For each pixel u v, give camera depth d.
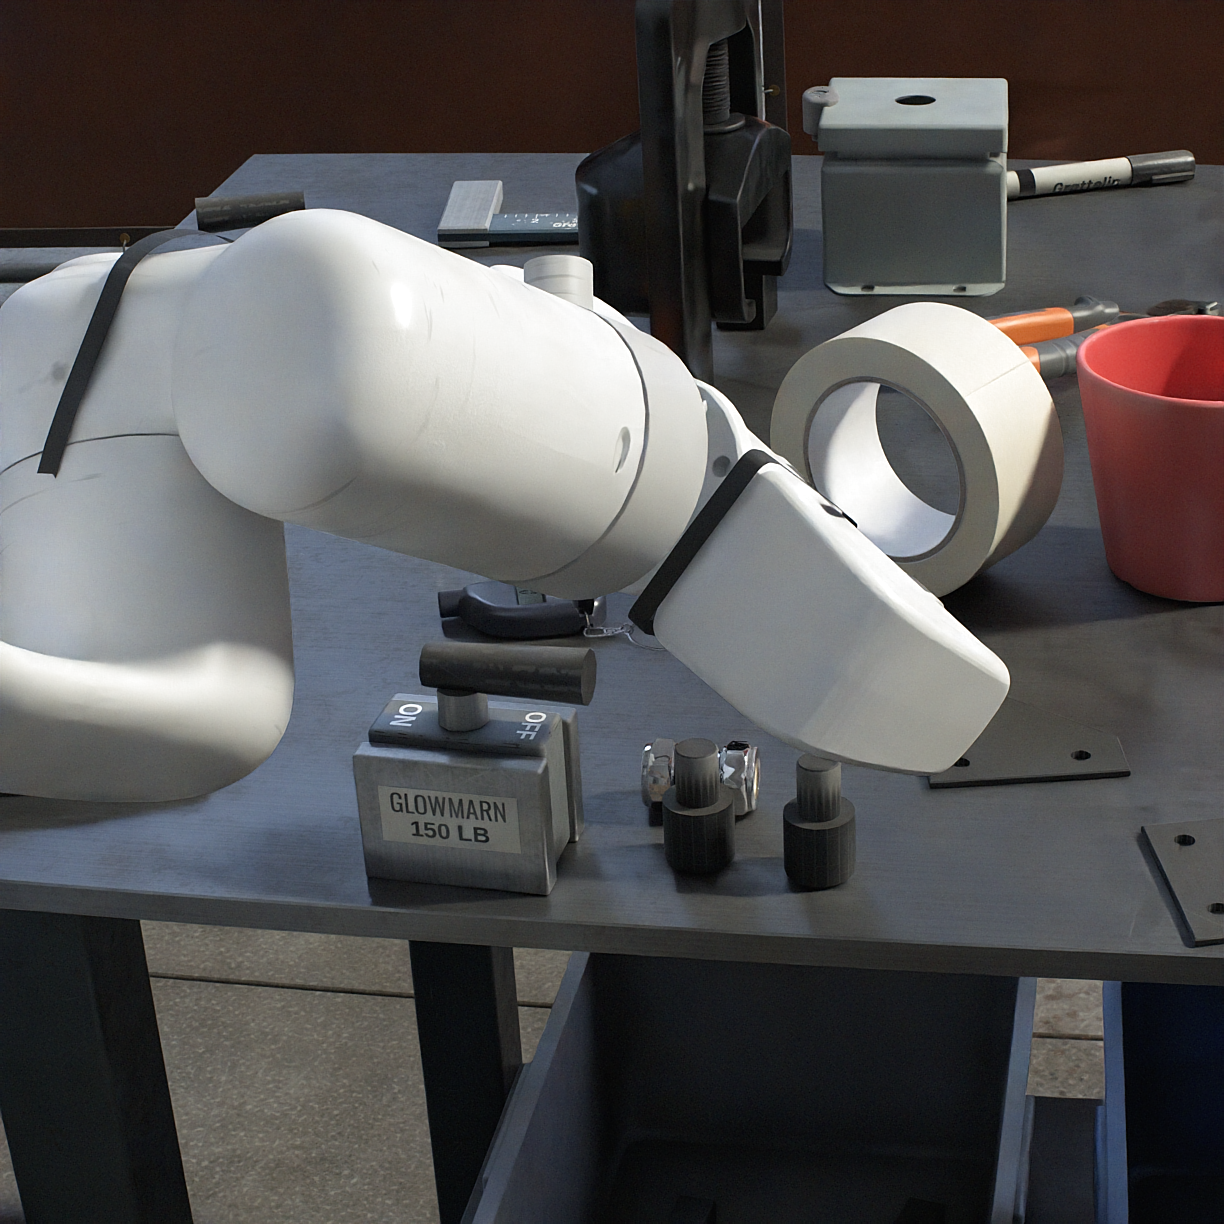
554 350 0.640
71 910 0.936
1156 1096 1.716
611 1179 1.766
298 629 1.107
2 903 0.941
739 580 0.698
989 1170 1.748
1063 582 1.109
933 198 1.429
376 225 0.611
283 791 0.985
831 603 0.681
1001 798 0.952
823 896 0.900
